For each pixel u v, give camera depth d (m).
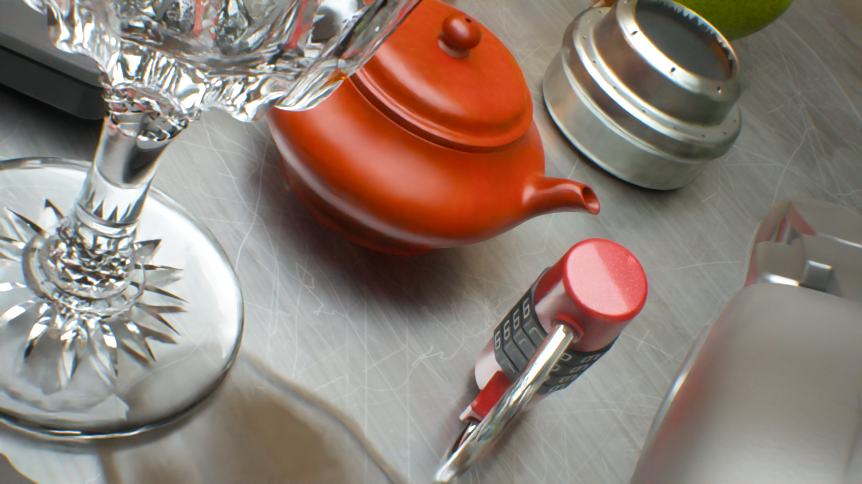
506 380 0.257
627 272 0.227
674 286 0.344
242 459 0.228
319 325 0.265
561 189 0.281
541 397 0.261
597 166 0.369
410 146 0.264
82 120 0.274
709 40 0.381
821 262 0.146
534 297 0.236
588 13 0.377
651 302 0.333
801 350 0.105
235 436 0.231
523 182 0.285
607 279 0.225
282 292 0.267
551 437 0.276
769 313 0.113
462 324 0.288
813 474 0.087
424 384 0.268
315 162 0.263
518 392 0.217
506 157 0.278
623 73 0.352
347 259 0.284
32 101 0.270
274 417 0.239
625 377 0.304
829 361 0.103
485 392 0.257
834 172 0.449
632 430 0.291
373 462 0.245
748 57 0.486
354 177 0.261
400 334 0.275
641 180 0.366
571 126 0.365
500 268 0.310
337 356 0.261
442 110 0.263
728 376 0.101
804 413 0.094
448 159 0.267
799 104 0.478
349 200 0.264
